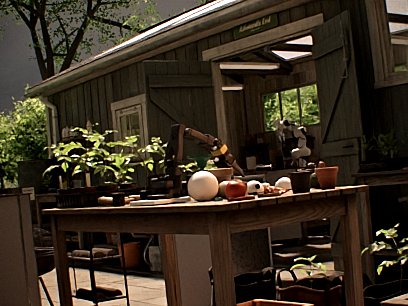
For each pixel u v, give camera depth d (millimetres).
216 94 7232
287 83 11694
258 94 12299
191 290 4705
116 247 7972
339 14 5406
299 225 8227
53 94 10342
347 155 5511
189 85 7008
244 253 4654
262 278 3233
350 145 5386
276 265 6715
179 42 7403
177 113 6914
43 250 5063
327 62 5721
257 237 4746
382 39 5448
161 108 6834
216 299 2105
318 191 2277
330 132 5793
